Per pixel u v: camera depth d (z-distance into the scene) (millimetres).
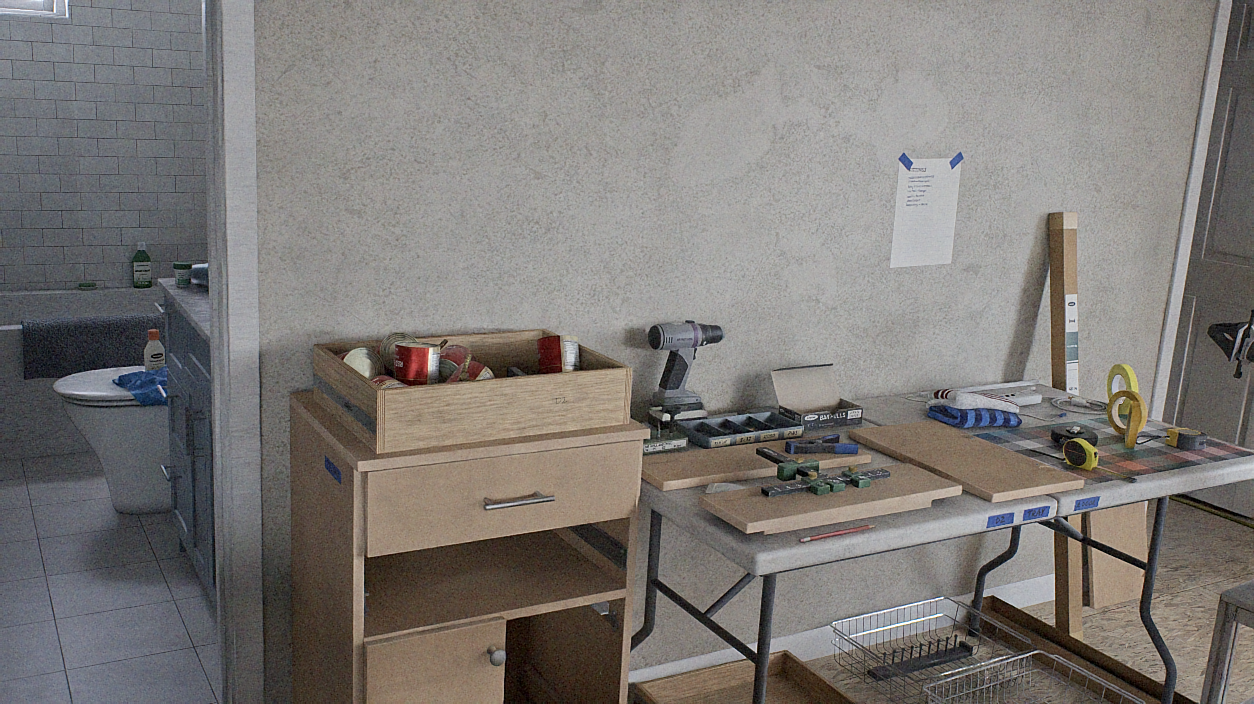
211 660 3017
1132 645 3412
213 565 3068
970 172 3113
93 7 4835
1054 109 3217
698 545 2938
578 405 2157
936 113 3006
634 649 2911
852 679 3117
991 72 3069
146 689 2862
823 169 2865
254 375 2268
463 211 2421
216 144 2176
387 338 2196
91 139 4942
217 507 2353
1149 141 3444
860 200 2946
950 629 3444
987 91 3077
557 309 2584
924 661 3197
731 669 3008
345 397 2084
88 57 4867
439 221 2400
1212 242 4532
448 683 2110
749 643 3101
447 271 2434
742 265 2808
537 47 2421
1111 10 3240
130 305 5098
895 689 3078
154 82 5014
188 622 3211
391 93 2291
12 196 4844
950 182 3083
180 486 3497
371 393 1967
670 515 2230
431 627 2090
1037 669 3101
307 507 2231
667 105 2606
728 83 2672
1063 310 3277
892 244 3031
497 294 2503
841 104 2847
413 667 2067
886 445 2602
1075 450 2581
